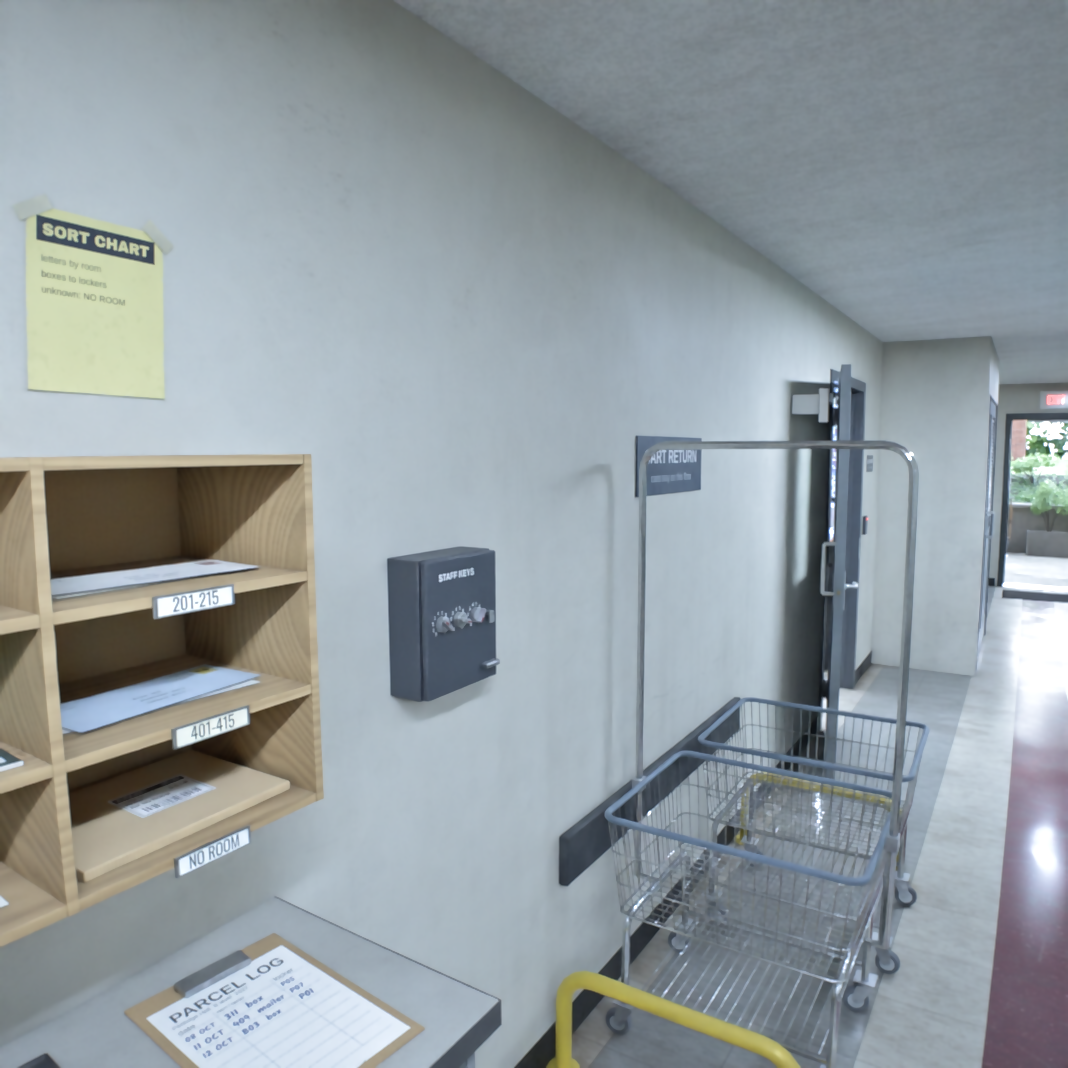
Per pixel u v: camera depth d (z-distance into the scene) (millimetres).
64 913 712
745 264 3060
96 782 993
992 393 5888
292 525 953
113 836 827
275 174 1191
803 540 4037
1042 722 4649
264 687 945
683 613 2691
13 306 890
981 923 2647
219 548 1036
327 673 1340
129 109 989
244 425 1174
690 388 2640
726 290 2891
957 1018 2186
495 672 1602
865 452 5388
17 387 900
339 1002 998
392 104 1393
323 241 1280
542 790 1963
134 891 1054
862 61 1589
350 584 1376
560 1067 2016
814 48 1542
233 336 1148
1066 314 4490
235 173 1131
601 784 2238
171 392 1069
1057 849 3133
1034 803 3564
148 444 1045
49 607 691
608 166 2083
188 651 1097
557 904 2061
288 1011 979
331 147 1281
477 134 1605
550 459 1912
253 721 1030
